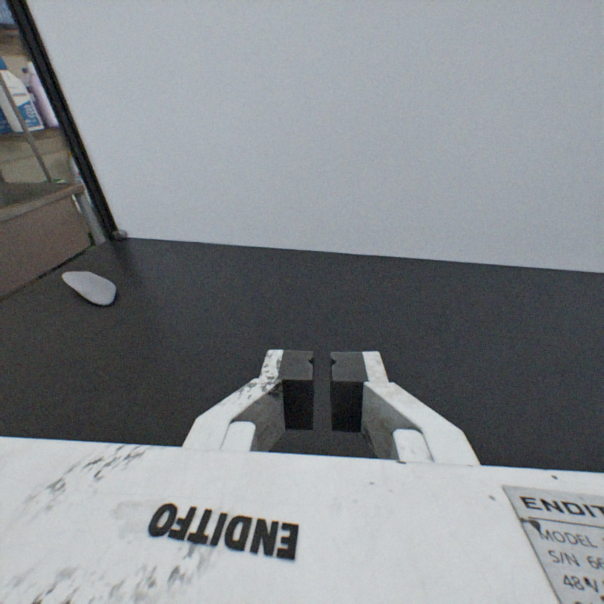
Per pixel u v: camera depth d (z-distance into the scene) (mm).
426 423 64
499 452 258
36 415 320
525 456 254
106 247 657
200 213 604
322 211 530
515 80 367
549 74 356
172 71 471
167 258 594
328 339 382
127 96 513
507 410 289
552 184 415
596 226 428
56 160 1638
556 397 297
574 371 320
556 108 371
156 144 547
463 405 296
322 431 284
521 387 308
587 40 333
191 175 563
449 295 439
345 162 475
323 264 535
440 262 515
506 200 442
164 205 618
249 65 437
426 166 446
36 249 1108
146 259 597
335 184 498
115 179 616
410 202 481
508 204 444
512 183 428
